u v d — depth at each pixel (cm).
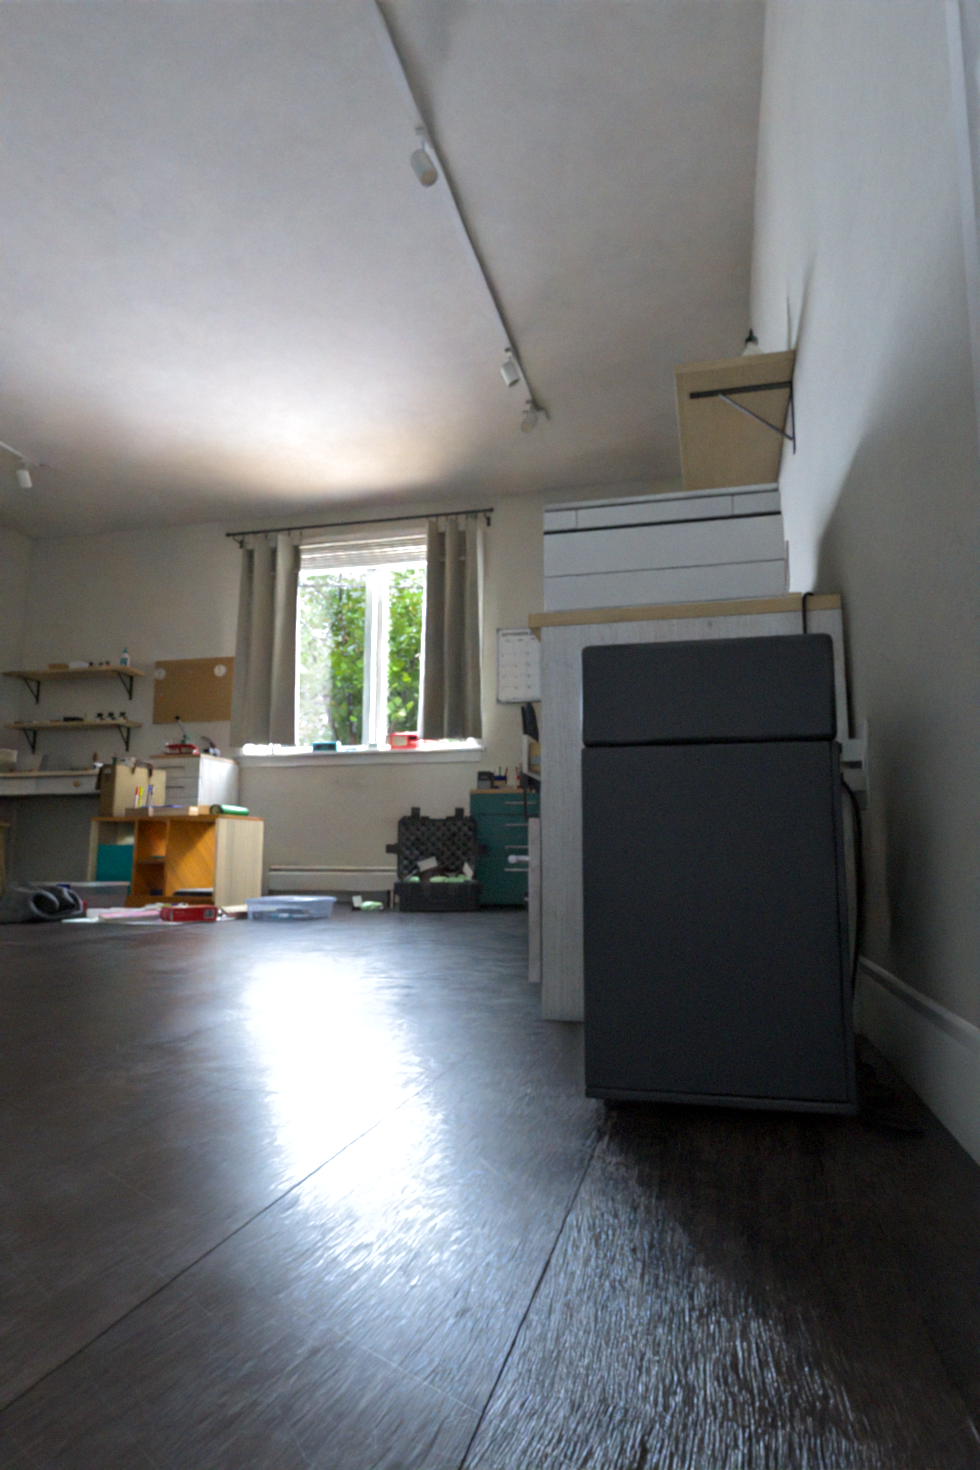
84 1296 46.0
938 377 75.6
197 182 296.8
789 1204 59.0
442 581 542.7
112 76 256.9
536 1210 57.7
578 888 129.8
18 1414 36.2
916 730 87.8
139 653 592.4
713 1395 37.7
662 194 301.3
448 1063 100.2
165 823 460.9
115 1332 42.5
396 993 154.6
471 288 350.9
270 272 341.9
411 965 197.1
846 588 129.2
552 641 135.8
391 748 541.8
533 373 411.4
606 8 236.0
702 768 81.9
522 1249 51.8
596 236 321.6
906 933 95.3
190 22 240.4
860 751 116.5
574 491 533.7
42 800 587.3
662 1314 44.5
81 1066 98.1
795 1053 76.8
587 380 417.2
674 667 83.7
